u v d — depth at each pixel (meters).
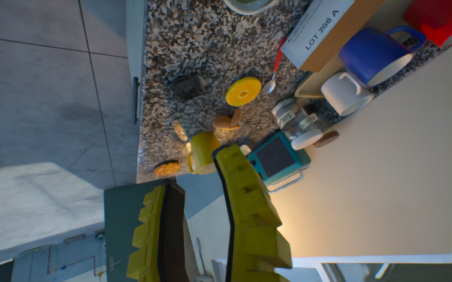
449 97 0.352
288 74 0.358
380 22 0.317
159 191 0.111
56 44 0.859
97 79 1.089
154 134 0.370
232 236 0.070
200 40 0.226
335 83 0.409
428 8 0.281
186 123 0.378
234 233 0.070
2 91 0.953
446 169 0.362
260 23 0.236
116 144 1.736
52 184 1.946
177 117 0.348
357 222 0.510
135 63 0.624
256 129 0.547
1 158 1.358
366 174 0.482
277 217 0.077
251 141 0.625
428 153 0.382
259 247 0.060
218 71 0.283
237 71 0.298
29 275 4.027
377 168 0.460
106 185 2.481
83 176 2.039
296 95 0.411
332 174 0.560
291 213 0.711
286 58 0.314
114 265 2.173
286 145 0.570
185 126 0.387
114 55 1.002
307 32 0.239
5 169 1.478
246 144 0.633
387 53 0.280
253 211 0.071
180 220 0.108
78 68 0.992
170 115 0.335
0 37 0.765
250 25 0.233
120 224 2.425
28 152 1.406
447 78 0.352
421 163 0.392
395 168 0.430
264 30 0.247
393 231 0.443
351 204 0.520
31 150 1.399
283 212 0.746
